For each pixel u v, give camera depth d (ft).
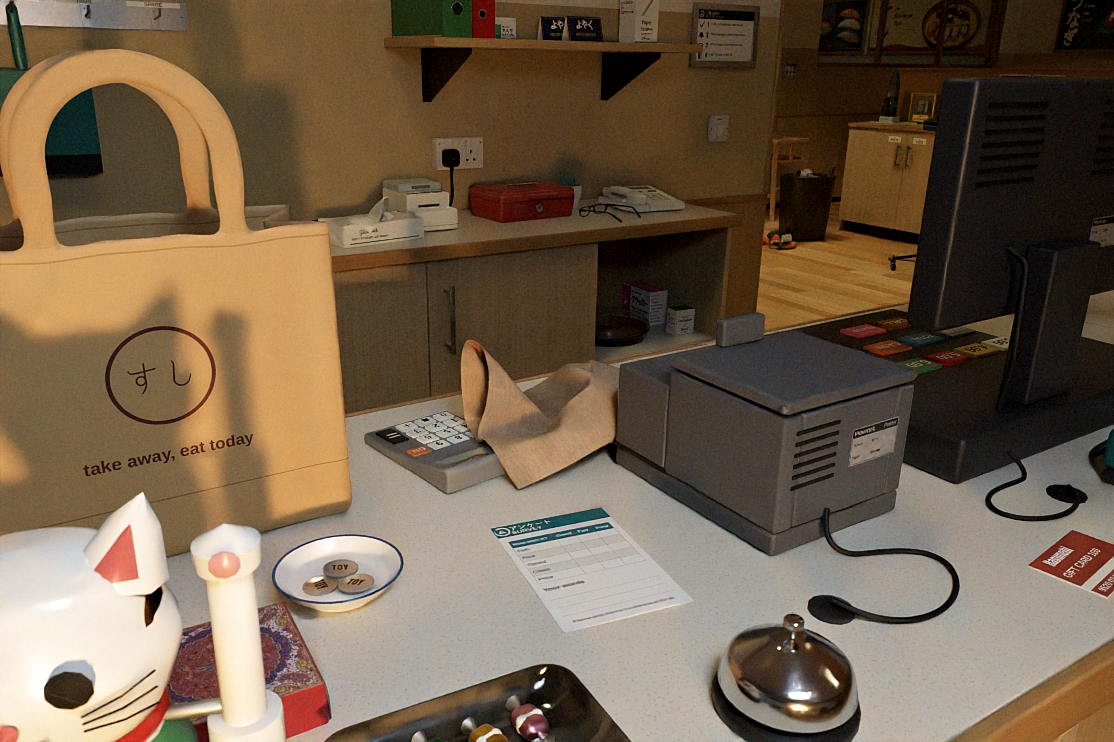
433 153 8.083
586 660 1.841
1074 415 2.910
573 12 8.507
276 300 2.184
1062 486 2.603
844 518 2.356
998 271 2.723
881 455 2.364
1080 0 30.581
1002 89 2.473
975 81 2.418
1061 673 1.831
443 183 8.267
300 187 7.554
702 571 2.170
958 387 3.018
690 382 2.378
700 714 1.694
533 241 7.219
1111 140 2.863
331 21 7.312
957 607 2.045
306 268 2.204
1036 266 2.751
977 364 3.255
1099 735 2.078
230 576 1.104
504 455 2.615
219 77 6.971
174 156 6.954
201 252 2.053
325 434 2.335
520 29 8.255
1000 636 1.944
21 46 6.107
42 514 2.008
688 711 1.701
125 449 2.077
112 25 6.475
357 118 7.655
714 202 10.082
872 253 21.607
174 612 1.140
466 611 1.998
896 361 3.274
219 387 2.159
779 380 2.246
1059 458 2.837
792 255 21.249
